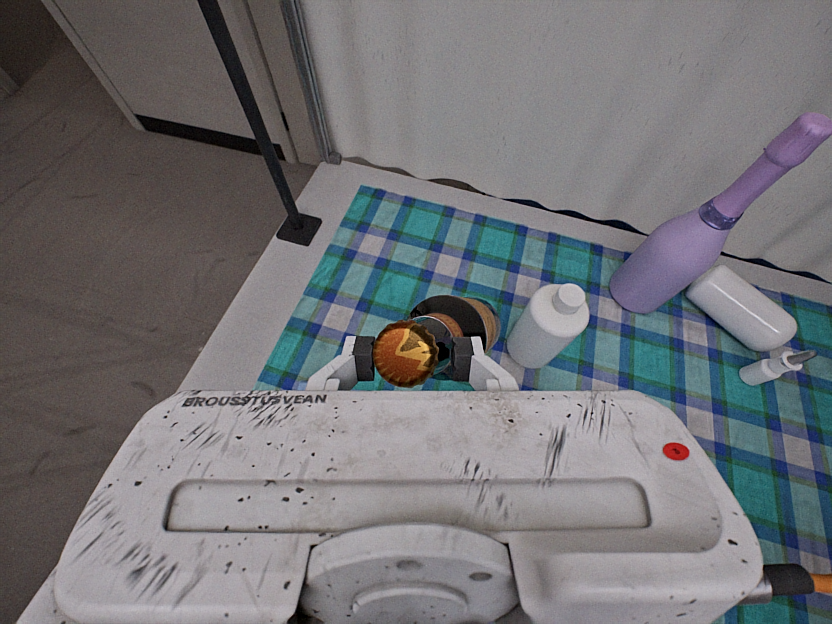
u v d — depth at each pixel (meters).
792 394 0.533
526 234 0.655
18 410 1.291
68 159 1.886
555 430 0.126
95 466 1.218
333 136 0.692
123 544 0.093
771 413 0.518
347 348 0.175
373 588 0.091
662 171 0.572
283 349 0.535
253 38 1.384
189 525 0.100
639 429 0.127
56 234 1.659
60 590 0.085
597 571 0.081
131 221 1.710
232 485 0.110
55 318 1.464
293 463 0.114
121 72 1.703
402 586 0.089
